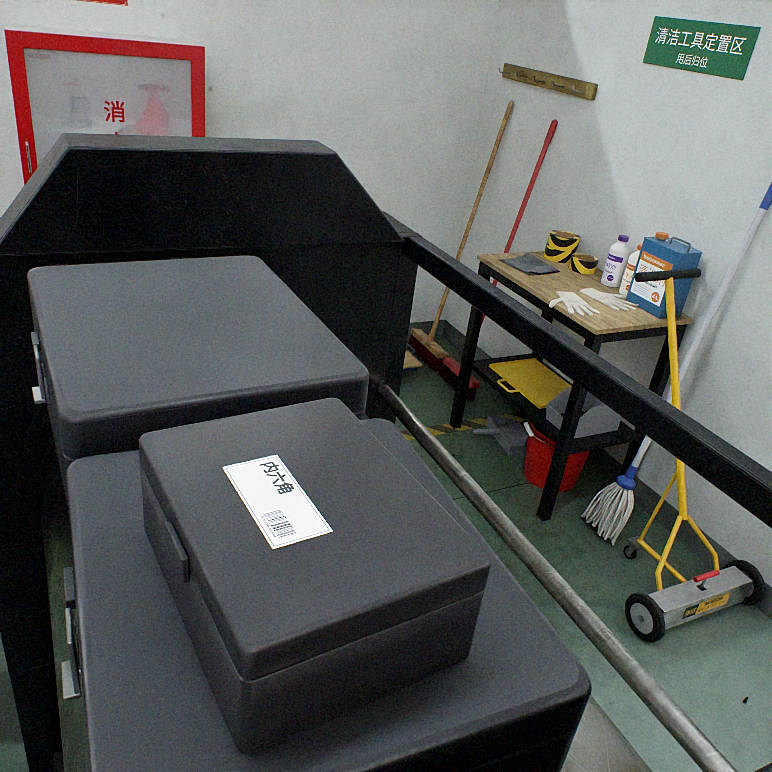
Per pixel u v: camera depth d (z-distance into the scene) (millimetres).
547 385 2924
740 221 2267
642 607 2161
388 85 3188
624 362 2793
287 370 592
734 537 2429
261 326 662
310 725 327
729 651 2190
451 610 343
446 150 3474
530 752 372
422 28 3130
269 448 404
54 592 956
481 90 3399
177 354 595
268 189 1118
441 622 343
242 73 2898
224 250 1167
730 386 2373
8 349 1093
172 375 563
